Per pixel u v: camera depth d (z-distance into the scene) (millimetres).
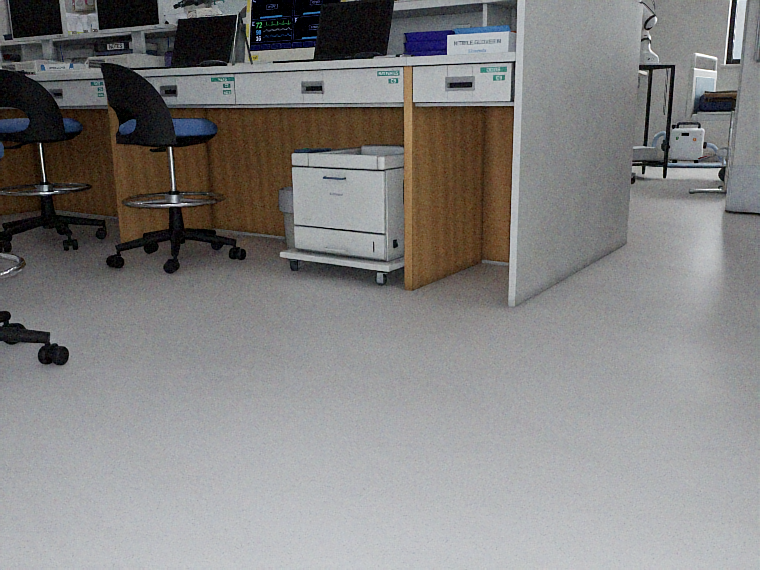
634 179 5830
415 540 1146
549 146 2501
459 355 1974
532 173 2407
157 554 1118
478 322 2265
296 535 1163
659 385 1752
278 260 3186
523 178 2351
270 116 3573
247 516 1218
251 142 3675
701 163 7109
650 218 4180
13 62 4133
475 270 2956
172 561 1101
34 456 1435
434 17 3251
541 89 2383
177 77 3080
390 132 3217
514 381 1788
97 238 3758
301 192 2865
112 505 1256
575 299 2512
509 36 2378
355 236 2764
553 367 1878
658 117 8011
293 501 1262
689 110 5827
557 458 1402
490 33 2399
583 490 1287
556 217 2640
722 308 2384
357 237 2760
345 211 2766
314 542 1144
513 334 2145
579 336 2120
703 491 1279
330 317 2335
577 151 2736
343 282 2785
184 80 3062
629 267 2977
